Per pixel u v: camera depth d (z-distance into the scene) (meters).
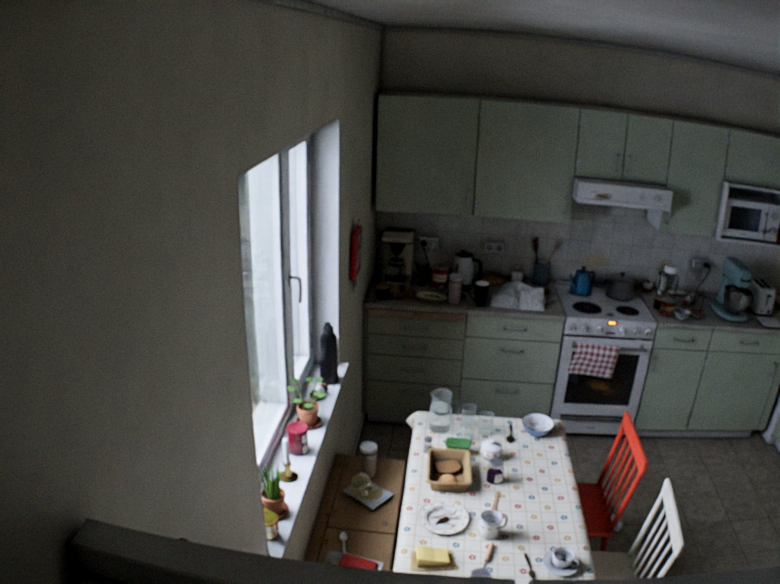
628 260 4.159
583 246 4.158
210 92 1.191
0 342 0.610
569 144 3.600
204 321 1.278
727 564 2.856
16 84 0.584
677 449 3.913
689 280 4.161
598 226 4.094
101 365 0.858
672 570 2.873
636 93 3.732
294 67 1.811
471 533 2.221
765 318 3.718
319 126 2.241
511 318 3.771
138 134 0.915
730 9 0.995
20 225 0.637
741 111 3.668
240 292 1.506
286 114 1.781
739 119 3.692
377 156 3.752
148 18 0.879
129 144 0.890
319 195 2.739
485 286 3.733
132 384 0.962
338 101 2.560
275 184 2.232
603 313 3.790
